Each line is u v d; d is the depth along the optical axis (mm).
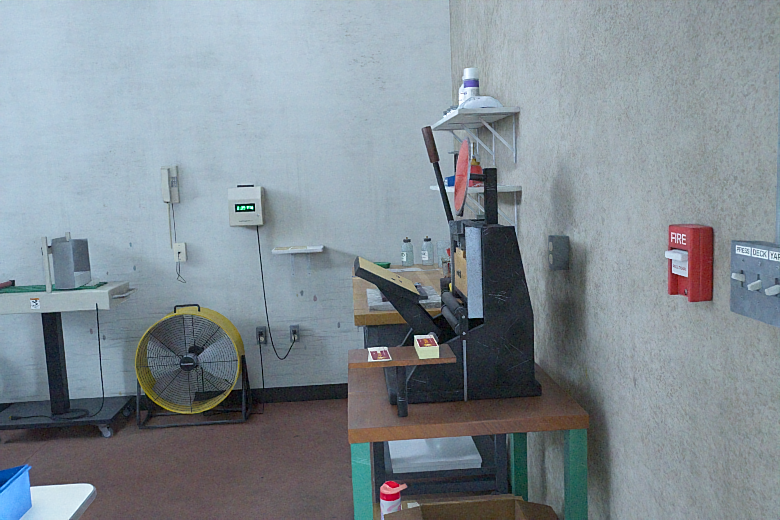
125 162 4307
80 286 4048
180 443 3891
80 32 4203
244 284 4438
